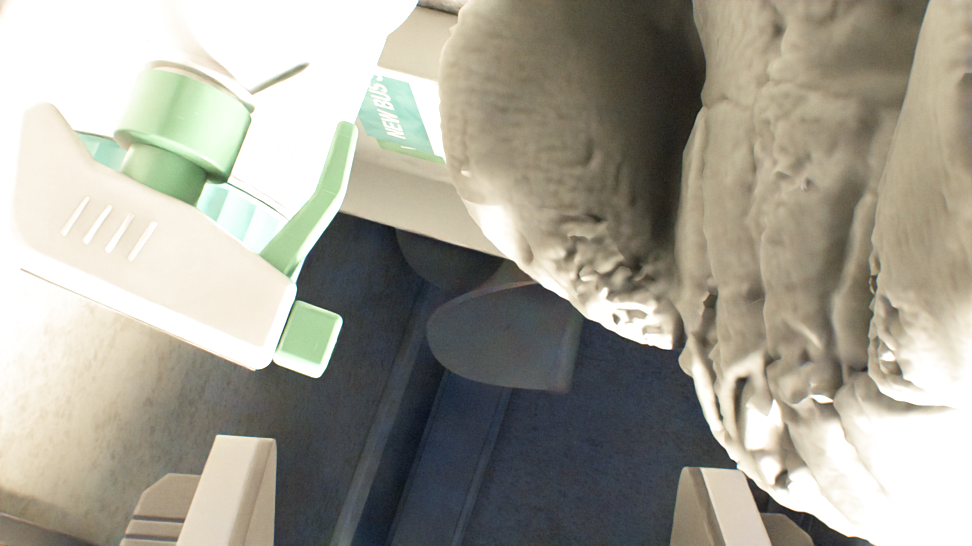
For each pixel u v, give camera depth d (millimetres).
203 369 993
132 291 371
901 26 262
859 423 269
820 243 265
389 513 2747
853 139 263
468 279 1580
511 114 306
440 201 894
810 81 268
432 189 896
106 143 491
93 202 374
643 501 2722
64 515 827
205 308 374
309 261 1173
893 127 262
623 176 305
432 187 896
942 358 241
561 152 303
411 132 822
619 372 2796
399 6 403
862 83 265
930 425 266
